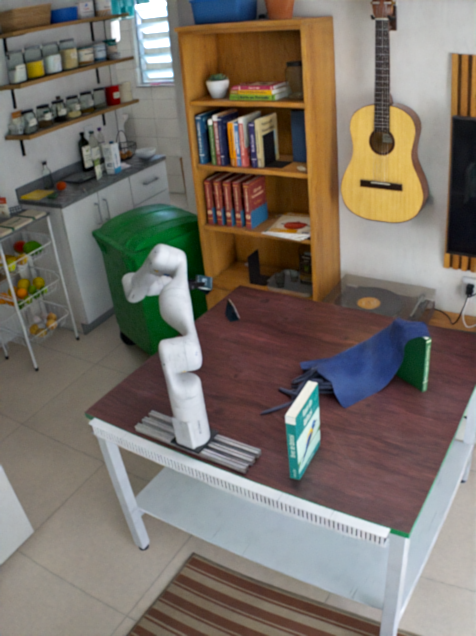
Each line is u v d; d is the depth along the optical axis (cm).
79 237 332.2
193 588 199.0
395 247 262.1
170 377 149.5
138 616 188.3
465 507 227.3
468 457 222.9
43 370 328.1
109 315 378.7
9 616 184.2
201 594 196.6
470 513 224.2
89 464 259.1
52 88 335.1
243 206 262.1
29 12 279.8
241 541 192.0
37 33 312.6
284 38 235.6
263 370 197.9
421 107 226.6
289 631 182.1
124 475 196.8
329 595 195.4
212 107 258.2
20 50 285.8
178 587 199.3
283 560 184.3
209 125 246.0
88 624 184.2
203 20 223.2
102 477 251.7
